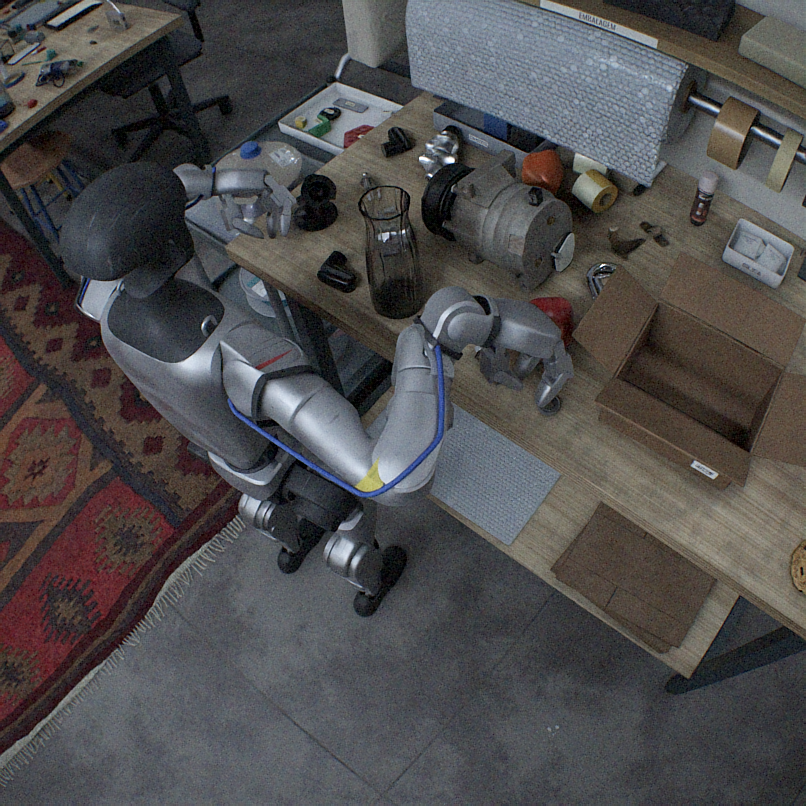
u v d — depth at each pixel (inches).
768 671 56.55
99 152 110.35
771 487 31.17
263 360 27.53
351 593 66.27
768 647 35.78
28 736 59.25
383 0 40.29
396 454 25.67
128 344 28.75
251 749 58.60
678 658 51.29
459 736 57.84
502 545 58.55
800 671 55.82
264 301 62.35
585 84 33.00
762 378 31.49
